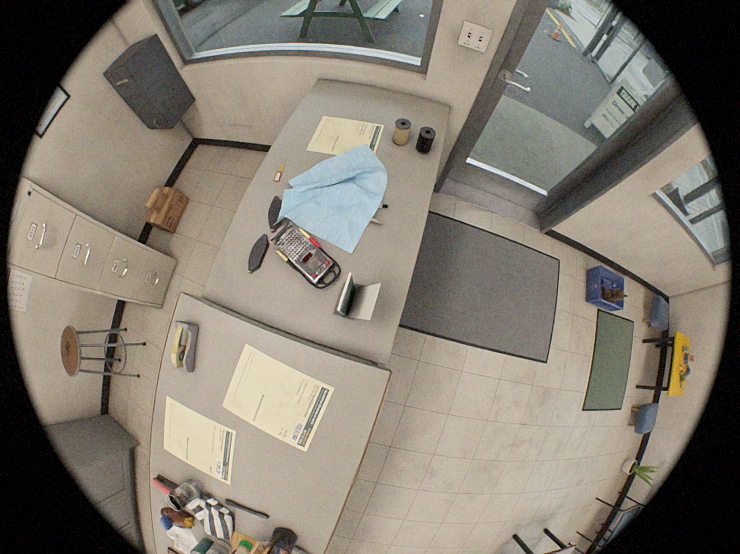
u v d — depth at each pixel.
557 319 1.595
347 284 0.594
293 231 0.811
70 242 0.674
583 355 1.524
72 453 0.577
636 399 1.394
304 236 0.852
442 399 1.462
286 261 0.796
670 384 0.985
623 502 0.975
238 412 0.596
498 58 0.695
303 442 0.585
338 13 2.019
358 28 2.470
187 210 1.740
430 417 1.433
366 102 1.018
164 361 0.618
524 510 1.201
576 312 1.609
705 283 0.974
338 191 0.856
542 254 1.709
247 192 0.892
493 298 1.619
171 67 0.952
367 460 1.354
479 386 1.482
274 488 0.541
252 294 0.800
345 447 0.586
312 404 0.613
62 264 0.640
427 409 1.446
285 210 0.867
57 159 0.612
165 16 0.619
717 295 0.819
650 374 1.448
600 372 1.479
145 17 0.537
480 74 0.809
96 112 0.763
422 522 1.217
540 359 1.517
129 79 0.740
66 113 0.537
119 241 1.030
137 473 1.150
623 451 1.257
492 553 1.081
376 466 1.344
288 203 0.873
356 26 2.489
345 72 1.006
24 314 0.522
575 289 1.654
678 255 1.026
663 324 1.328
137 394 1.358
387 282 0.821
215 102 1.338
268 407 0.605
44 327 0.697
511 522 1.174
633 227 1.147
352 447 0.587
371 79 1.018
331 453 0.581
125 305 1.530
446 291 1.625
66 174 0.723
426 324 1.572
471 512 1.229
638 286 1.678
